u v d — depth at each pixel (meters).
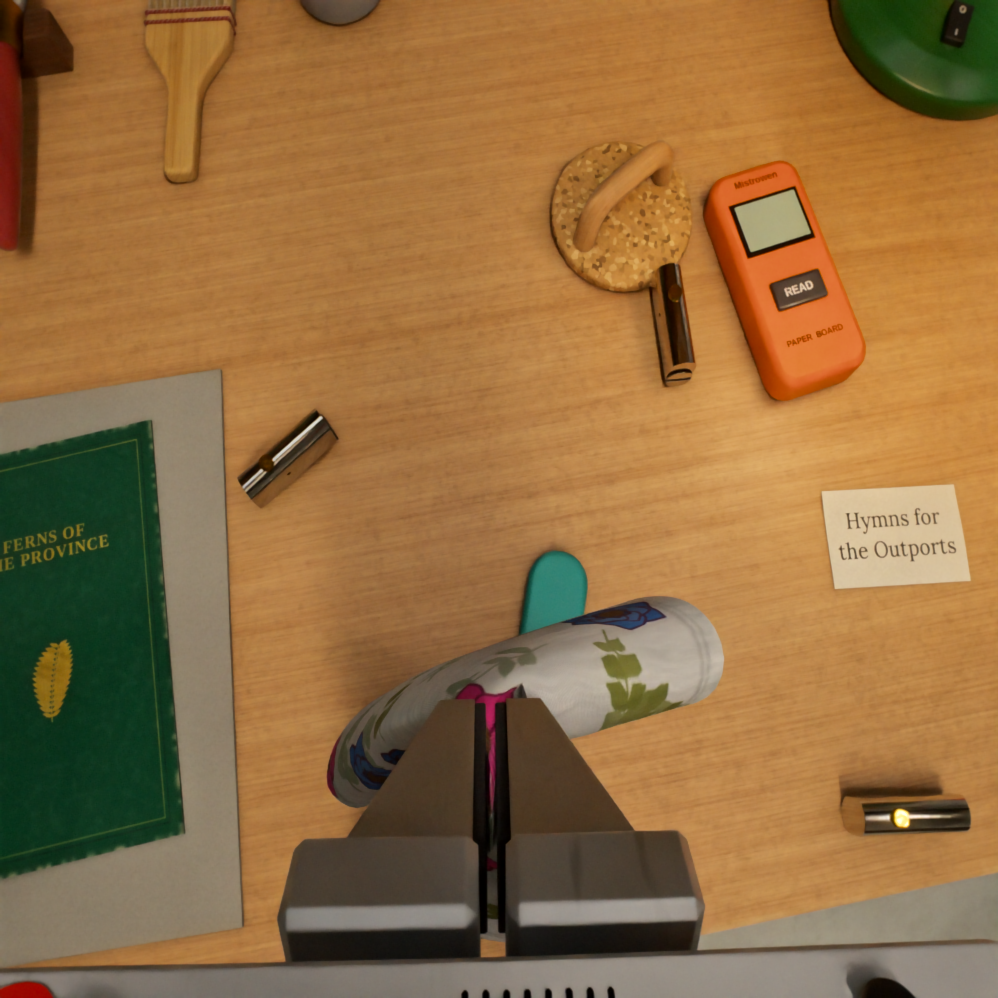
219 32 0.515
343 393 0.470
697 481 0.458
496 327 0.480
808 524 0.452
